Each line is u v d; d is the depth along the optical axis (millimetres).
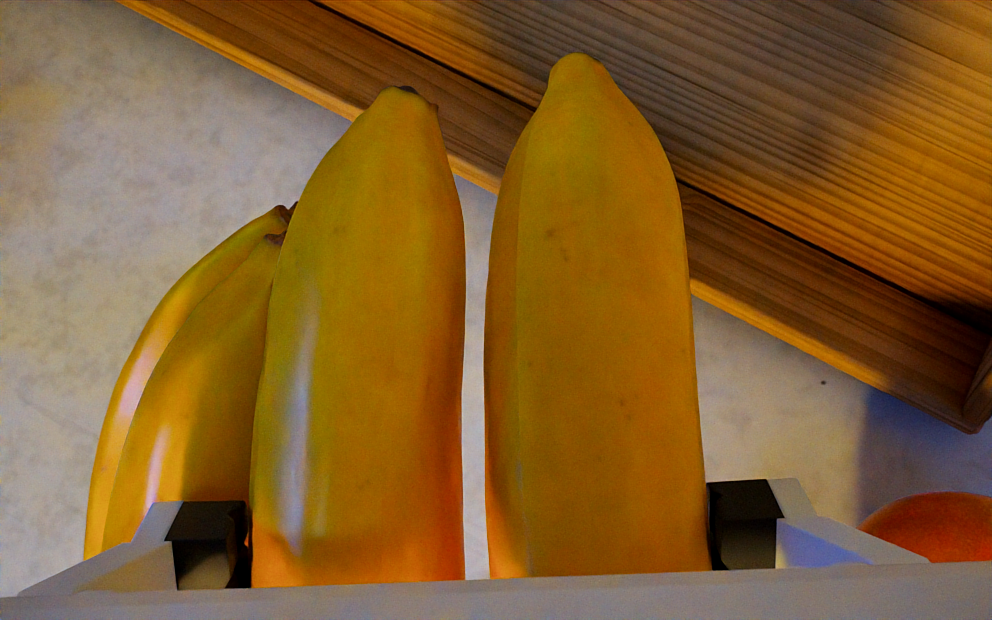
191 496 228
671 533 201
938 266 449
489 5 471
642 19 441
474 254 483
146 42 521
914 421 456
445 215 220
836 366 448
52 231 491
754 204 472
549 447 203
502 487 208
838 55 412
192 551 205
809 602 161
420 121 228
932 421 455
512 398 209
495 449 211
